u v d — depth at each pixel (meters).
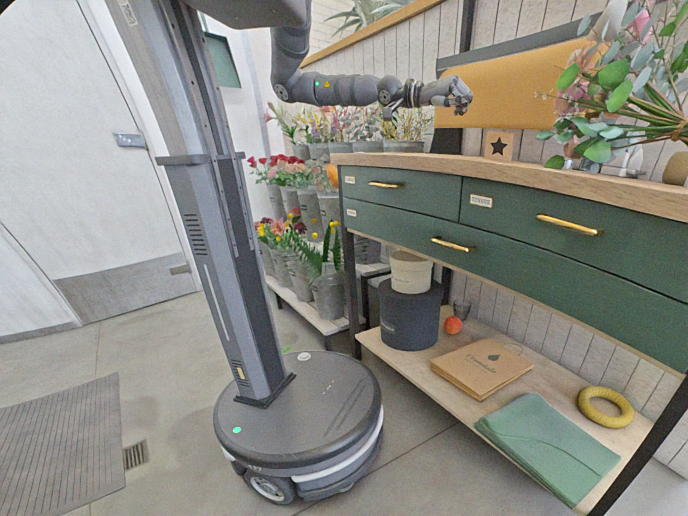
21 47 1.301
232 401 0.976
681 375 0.512
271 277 2.087
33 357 1.621
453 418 1.325
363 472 1.056
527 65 0.762
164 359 1.612
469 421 1.099
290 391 1.018
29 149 1.438
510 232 0.662
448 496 1.052
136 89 1.534
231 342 0.826
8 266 1.591
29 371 1.514
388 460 1.158
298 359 1.151
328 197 1.508
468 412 1.132
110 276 1.884
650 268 0.476
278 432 0.885
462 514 1.002
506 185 0.615
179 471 1.076
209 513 0.963
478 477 1.110
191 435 1.210
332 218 1.588
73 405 1.304
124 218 1.773
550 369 1.344
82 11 1.348
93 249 1.758
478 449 1.204
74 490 0.972
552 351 1.388
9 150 1.410
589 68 0.495
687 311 0.456
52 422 1.215
